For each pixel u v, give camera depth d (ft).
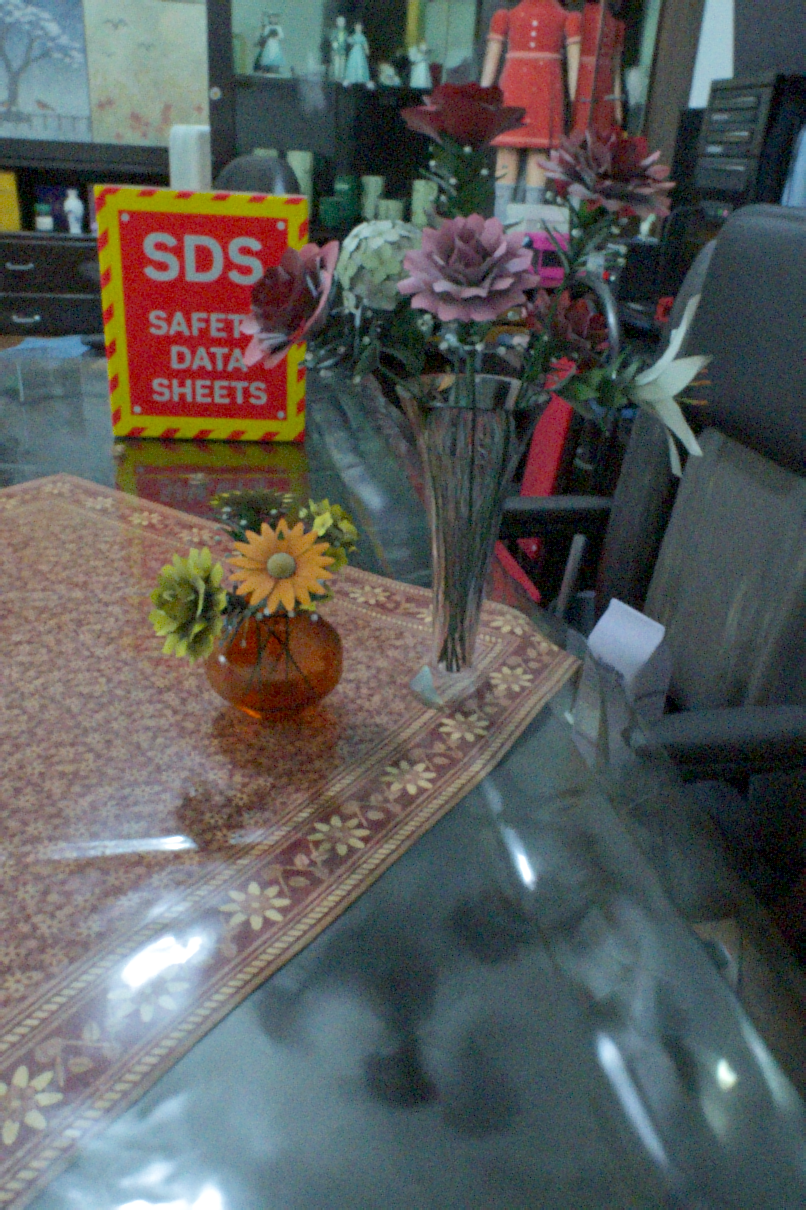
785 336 3.163
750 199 4.377
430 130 2.066
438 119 2.013
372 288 1.946
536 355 1.919
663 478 4.072
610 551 4.381
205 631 1.972
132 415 4.200
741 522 3.563
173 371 4.130
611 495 5.357
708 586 3.730
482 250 1.666
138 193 3.818
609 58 9.215
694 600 3.827
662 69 7.688
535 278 1.677
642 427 4.150
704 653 3.745
